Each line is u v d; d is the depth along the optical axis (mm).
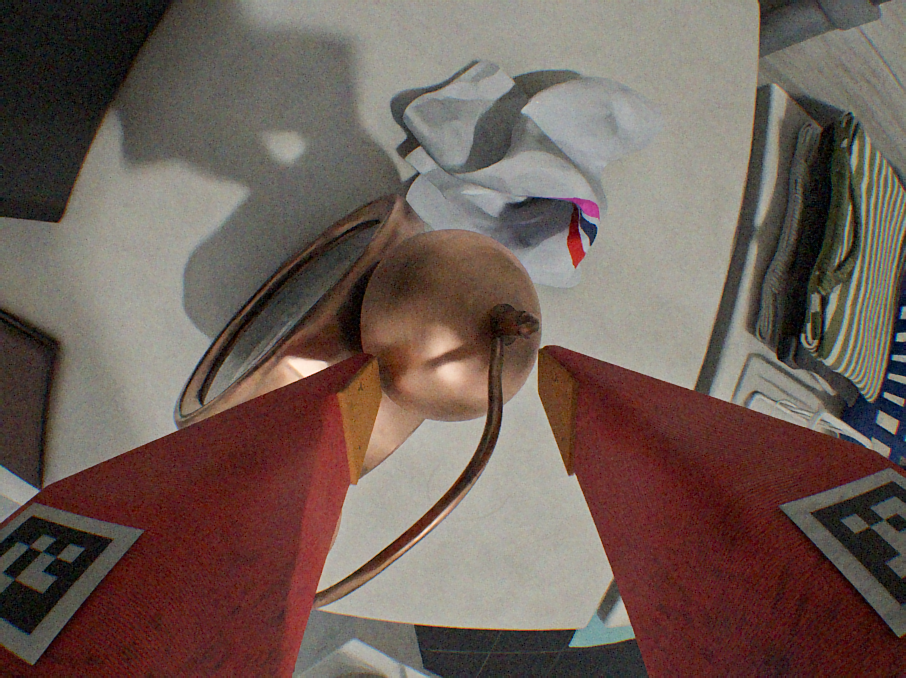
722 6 248
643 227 254
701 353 277
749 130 265
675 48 244
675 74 246
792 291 247
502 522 262
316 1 196
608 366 73
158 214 197
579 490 270
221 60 191
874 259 235
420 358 96
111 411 203
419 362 96
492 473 255
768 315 270
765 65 382
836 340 226
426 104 193
